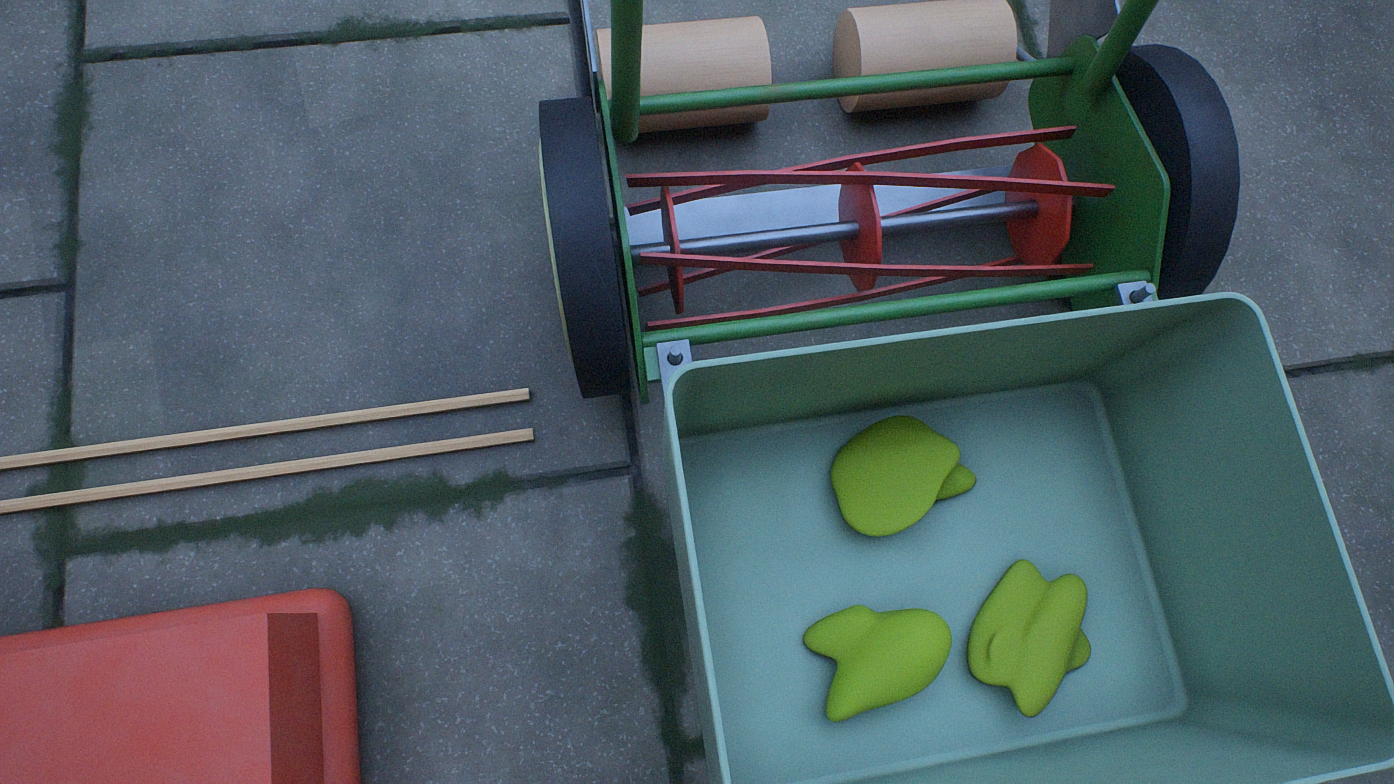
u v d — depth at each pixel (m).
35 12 0.758
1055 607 0.597
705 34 0.705
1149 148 0.586
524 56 0.787
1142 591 0.633
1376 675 0.448
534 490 0.682
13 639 0.582
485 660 0.642
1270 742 0.502
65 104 0.735
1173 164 0.579
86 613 0.627
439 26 0.788
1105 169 0.638
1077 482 0.652
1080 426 0.664
